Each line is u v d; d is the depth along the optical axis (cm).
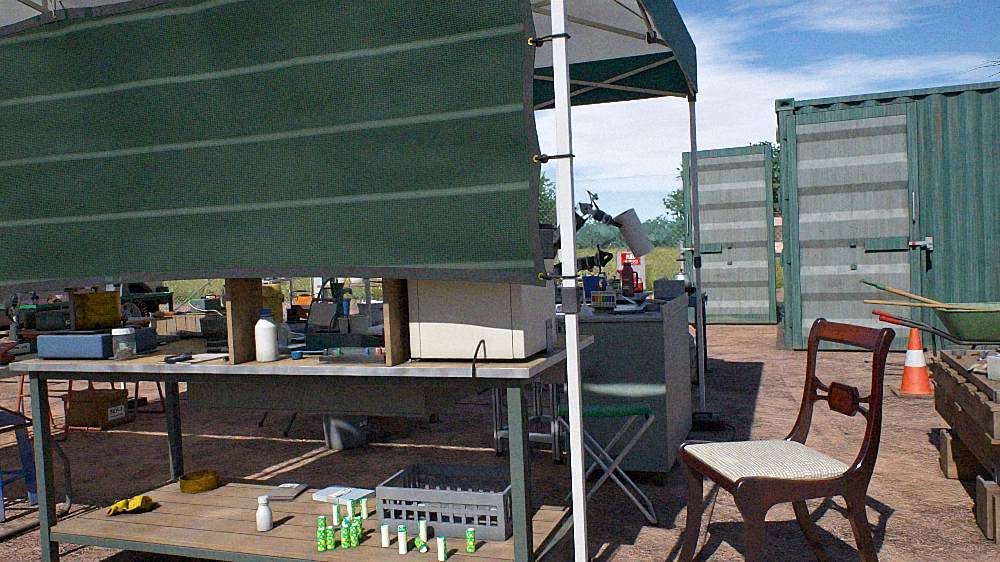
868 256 741.1
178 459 341.5
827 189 751.7
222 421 557.4
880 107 726.1
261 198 231.1
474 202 206.4
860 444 421.9
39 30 253.3
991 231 719.5
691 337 592.8
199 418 572.0
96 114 249.5
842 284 749.1
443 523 254.6
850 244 744.5
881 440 428.0
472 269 207.3
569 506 279.0
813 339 266.1
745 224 1017.2
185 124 238.3
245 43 229.2
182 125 238.7
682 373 417.4
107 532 273.2
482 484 281.0
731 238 1023.6
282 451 463.0
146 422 566.0
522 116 199.5
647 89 478.3
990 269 721.3
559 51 193.1
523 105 198.9
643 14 308.2
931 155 729.8
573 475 197.8
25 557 310.8
